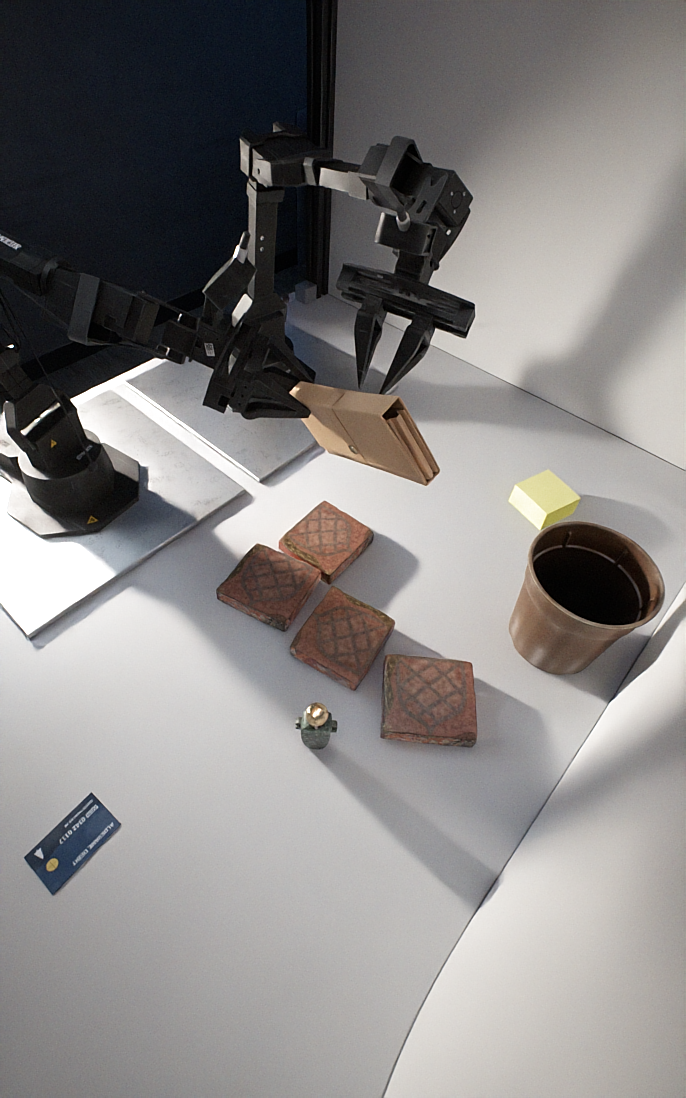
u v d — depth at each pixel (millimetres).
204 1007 543
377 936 580
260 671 761
